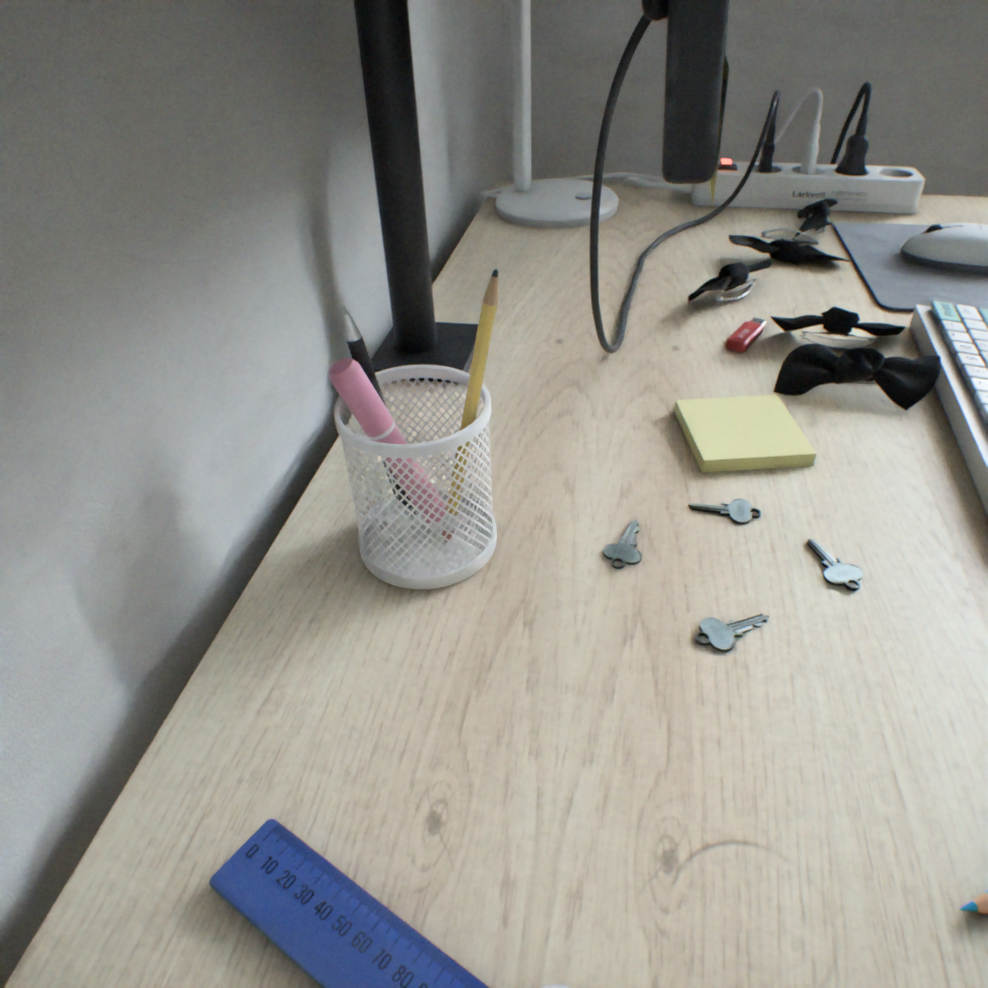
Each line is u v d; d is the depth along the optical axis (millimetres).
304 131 519
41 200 297
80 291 324
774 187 895
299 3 492
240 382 466
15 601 304
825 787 324
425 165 804
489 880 298
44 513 315
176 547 414
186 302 402
